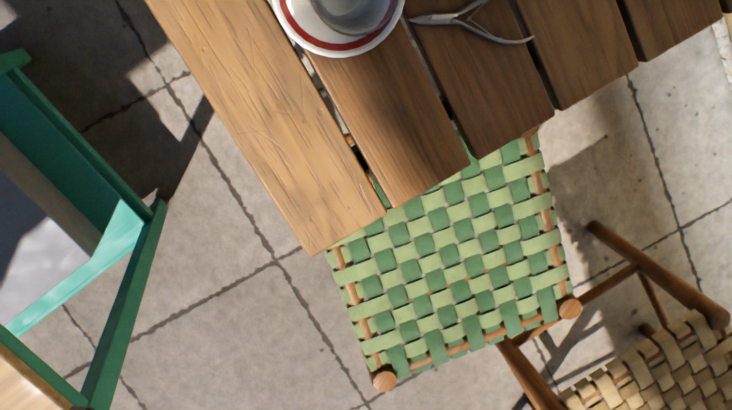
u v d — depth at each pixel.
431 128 0.603
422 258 0.967
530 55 0.618
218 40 0.547
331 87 0.575
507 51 0.592
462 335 1.015
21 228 1.011
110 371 0.724
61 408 0.615
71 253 1.036
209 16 0.540
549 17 0.590
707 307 1.096
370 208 0.616
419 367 1.021
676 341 1.093
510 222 0.972
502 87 0.602
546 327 1.285
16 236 1.013
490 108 0.606
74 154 1.088
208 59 0.550
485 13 0.578
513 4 0.586
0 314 1.047
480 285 0.996
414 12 0.567
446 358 1.023
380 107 0.588
